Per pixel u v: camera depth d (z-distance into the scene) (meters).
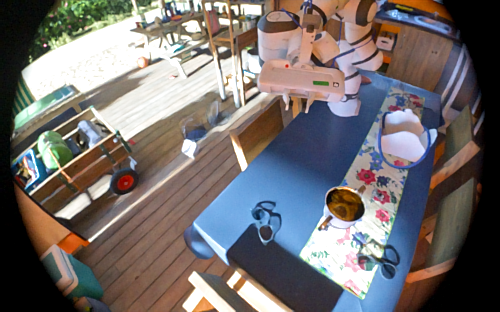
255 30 2.211
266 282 0.631
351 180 0.876
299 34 0.506
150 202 1.749
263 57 0.608
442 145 1.238
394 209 0.763
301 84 0.463
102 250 1.460
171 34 4.098
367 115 1.172
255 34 2.239
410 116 0.938
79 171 1.421
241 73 2.336
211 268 1.356
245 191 0.878
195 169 1.973
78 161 1.390
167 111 2.691
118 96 3.097
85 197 1.815
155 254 1.436
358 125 1.117
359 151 0.986
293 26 0.509
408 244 0.662
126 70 3.782
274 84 0.471
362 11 0.650
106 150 1.535
